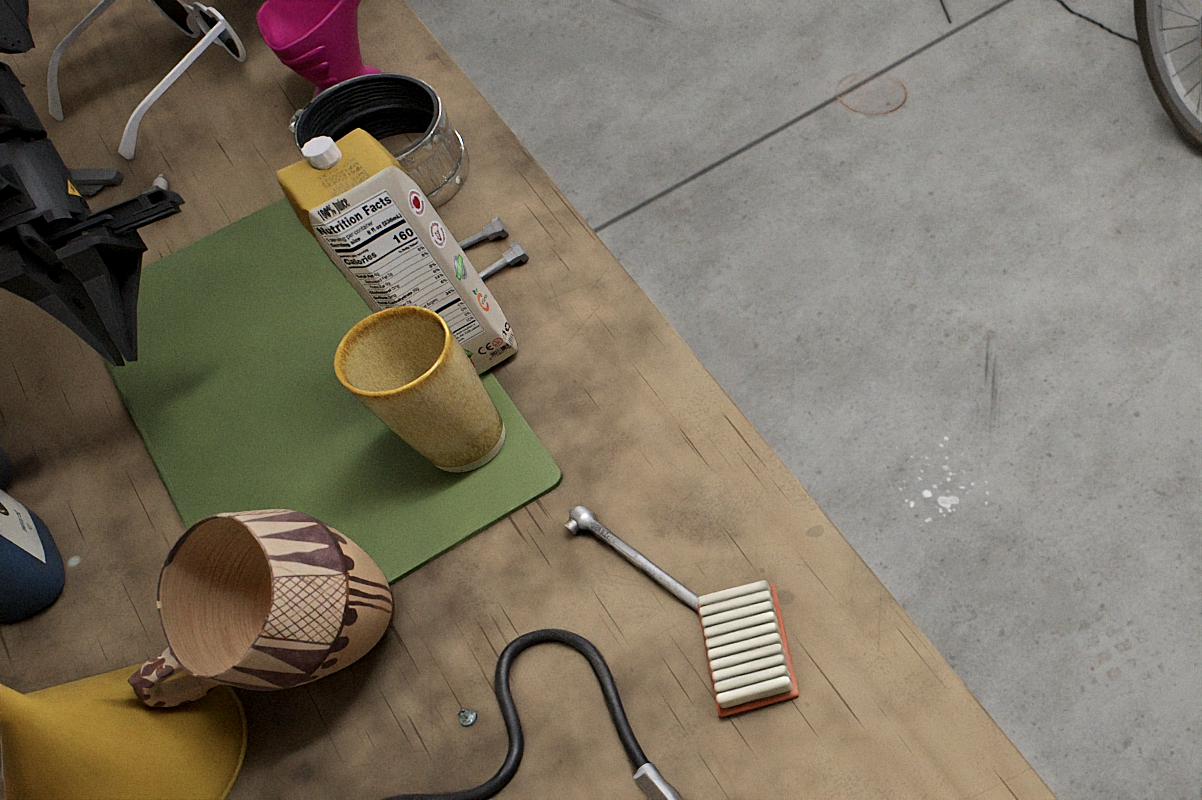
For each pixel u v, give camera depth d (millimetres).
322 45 1089
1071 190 2286
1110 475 1971
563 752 819
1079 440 2010
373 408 852
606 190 2384
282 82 1182
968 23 2538
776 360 2145
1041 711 1781
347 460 948
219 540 810
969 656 1834
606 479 926
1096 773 1728
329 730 841
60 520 947
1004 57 2479
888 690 821
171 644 773
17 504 916
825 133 2414
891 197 2315
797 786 793
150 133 1160
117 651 885
